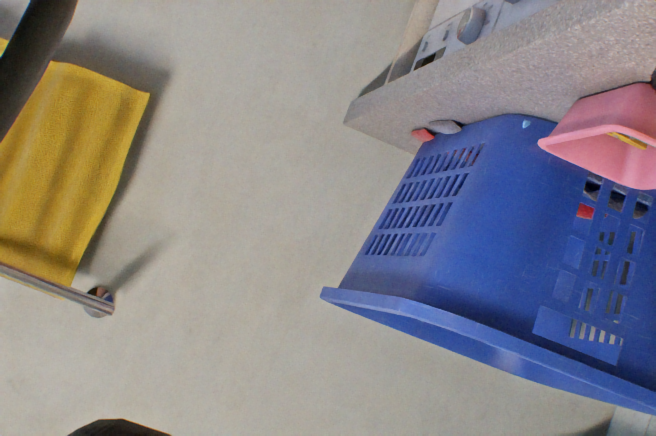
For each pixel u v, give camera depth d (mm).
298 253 1983
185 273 1944
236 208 1962
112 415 1916
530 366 1918
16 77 157
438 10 1963
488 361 1943
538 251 1404
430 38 1924
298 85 1987
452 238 1440
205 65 1955
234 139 1963
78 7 1913
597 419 2090
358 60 2008
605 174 1341
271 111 1977
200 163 1951
